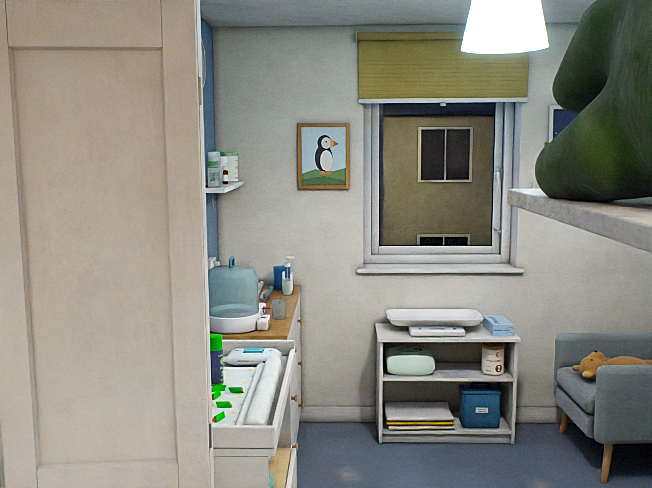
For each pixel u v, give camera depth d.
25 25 1.440
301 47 3.962
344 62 3.967
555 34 3.914
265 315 3.211
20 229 1.498
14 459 1.565
